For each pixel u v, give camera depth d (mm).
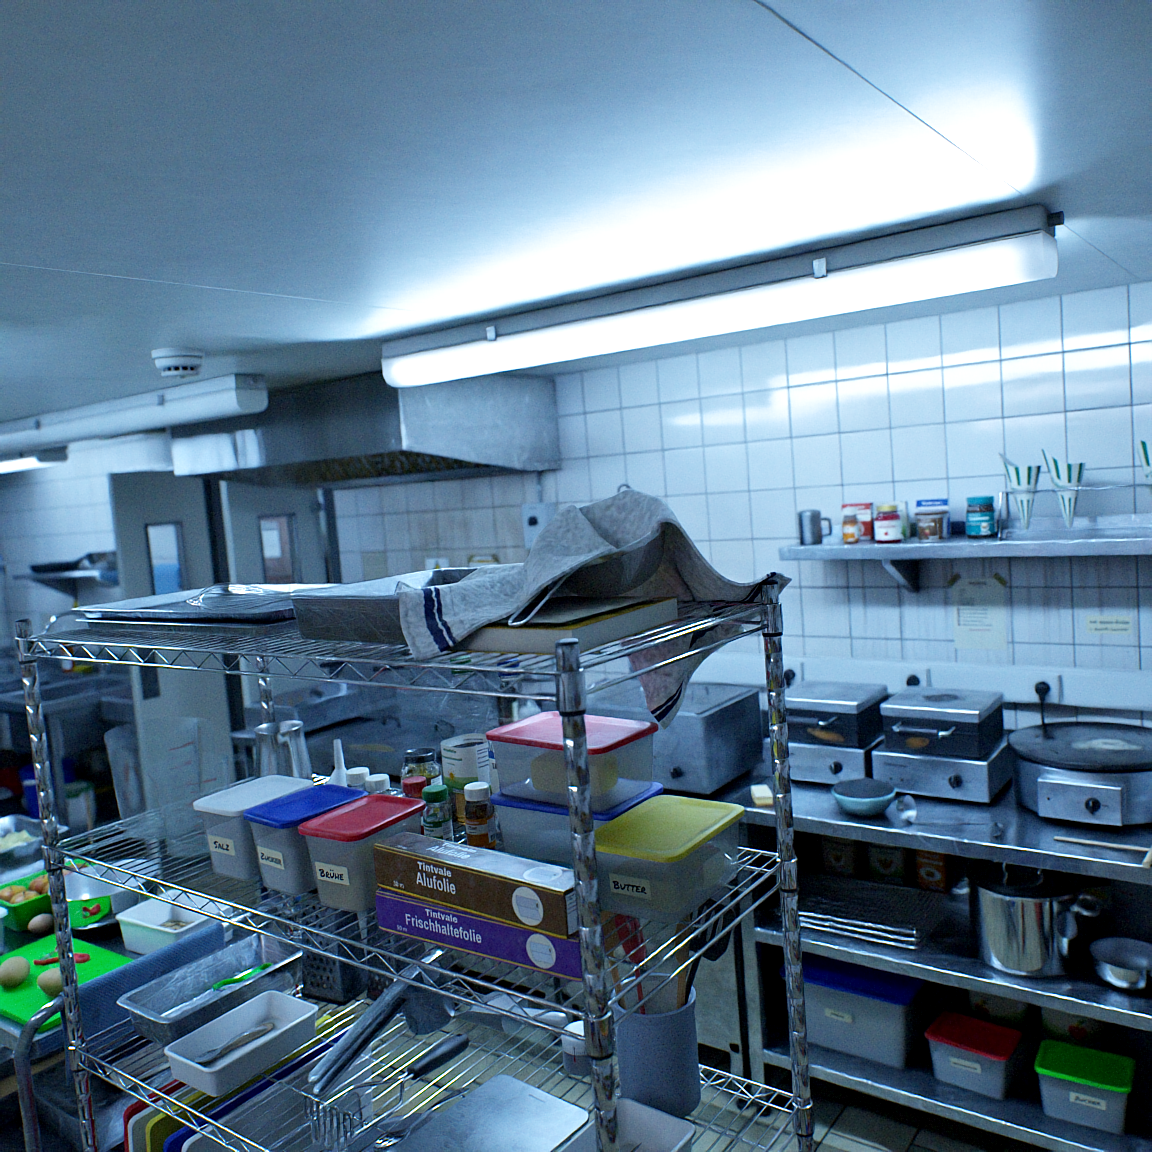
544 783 1493
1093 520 2735
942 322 2921
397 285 1902
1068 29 964
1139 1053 2645
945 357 2927
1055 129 1271
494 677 3890
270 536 8751
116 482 4761
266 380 3209
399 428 3151
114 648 5878
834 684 2994
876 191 1502
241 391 2984
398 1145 1411
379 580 1529
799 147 1261
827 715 2813
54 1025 1937
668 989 1534
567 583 1354
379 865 1300
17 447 3814
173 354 2419
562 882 1131
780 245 1823
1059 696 2800
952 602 2997
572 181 1327
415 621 1221
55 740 5088
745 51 954
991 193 1565
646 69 978
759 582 1400
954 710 2599
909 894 2901
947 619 3012
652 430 3543
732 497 3388
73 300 1805
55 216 1297
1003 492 2665
